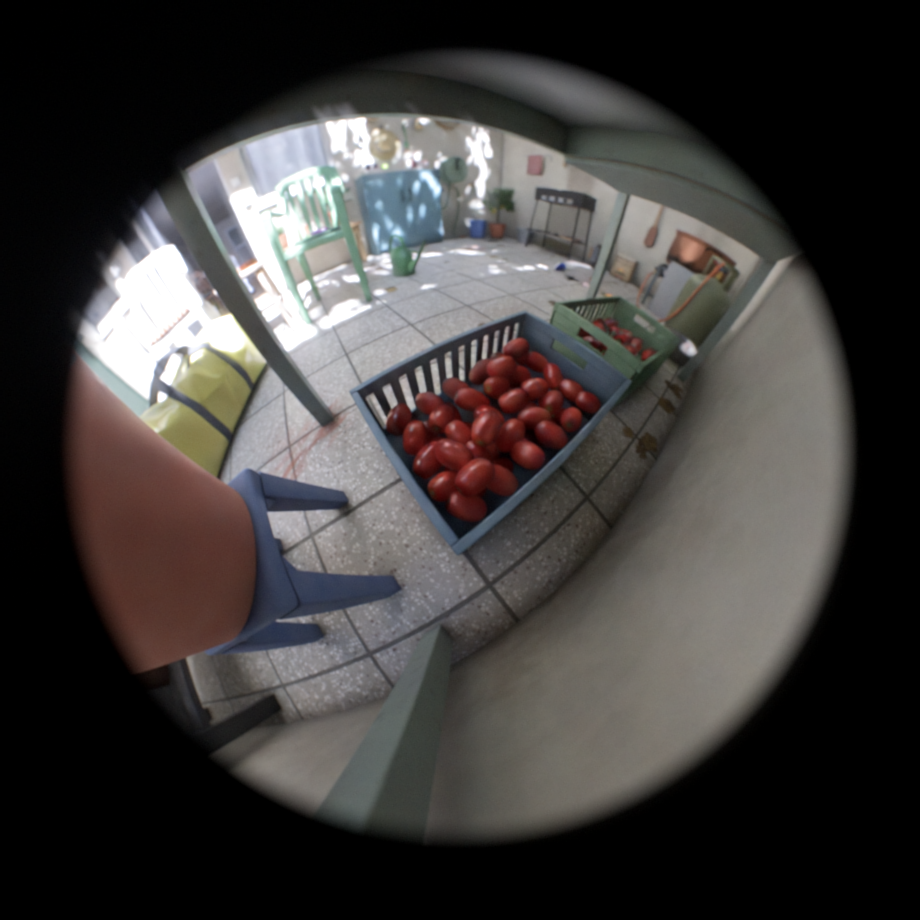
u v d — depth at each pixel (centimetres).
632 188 24.9
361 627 31.4
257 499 18.8
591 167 21.8
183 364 36.8
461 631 31.7
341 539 40.5
